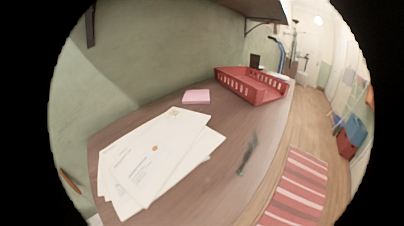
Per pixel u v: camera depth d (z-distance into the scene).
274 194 0.701
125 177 0.124
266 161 0.165
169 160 0.162
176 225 0.087
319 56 2.498
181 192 0.126
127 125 0.233
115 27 0.148
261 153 0.179
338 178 0.567
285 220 0.477
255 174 0.148
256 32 0.706
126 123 0.239
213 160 0.172
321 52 2.341
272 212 0.571
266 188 0.766
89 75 0.151
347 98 1.137
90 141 0.172
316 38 2.202
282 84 0.360
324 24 1.555
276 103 0.324
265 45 0.959
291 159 0.966
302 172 0.811
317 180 0.678
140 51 0.244
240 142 0.202
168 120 0.243
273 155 0.173
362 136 0.439
